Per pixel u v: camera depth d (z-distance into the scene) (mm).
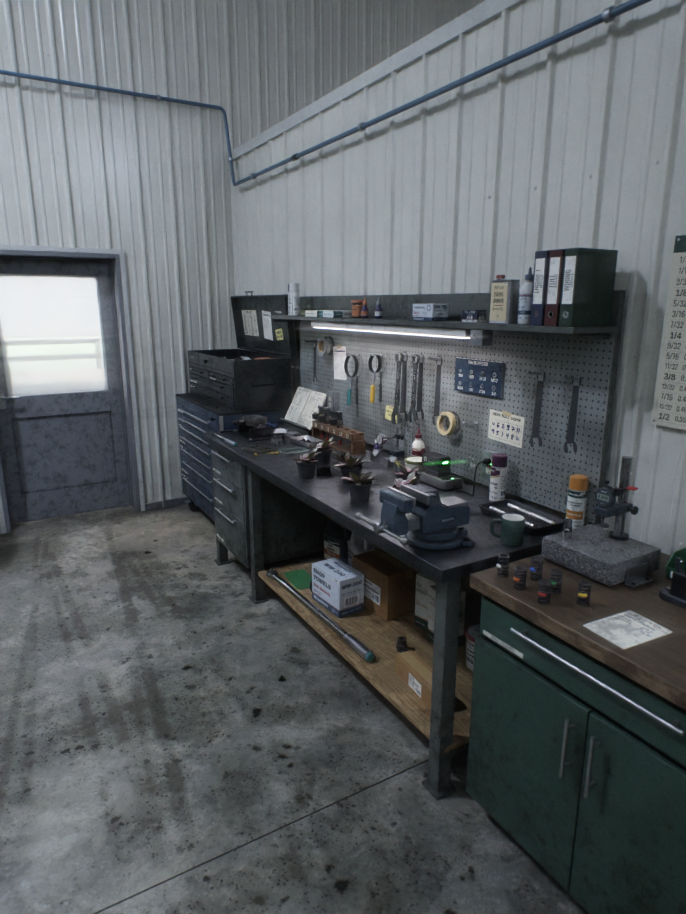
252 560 3564
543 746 1744
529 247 2445
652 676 1389
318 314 3525
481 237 2660
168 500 5293
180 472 5309
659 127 1939
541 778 1766
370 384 3478
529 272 2241
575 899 1710
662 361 2002
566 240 2290
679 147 1893
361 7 5255
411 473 2542
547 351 2362
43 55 4193
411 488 2094
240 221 4955
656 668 1407
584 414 2251
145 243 4776
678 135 1891
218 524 3972
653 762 1438
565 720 1612
